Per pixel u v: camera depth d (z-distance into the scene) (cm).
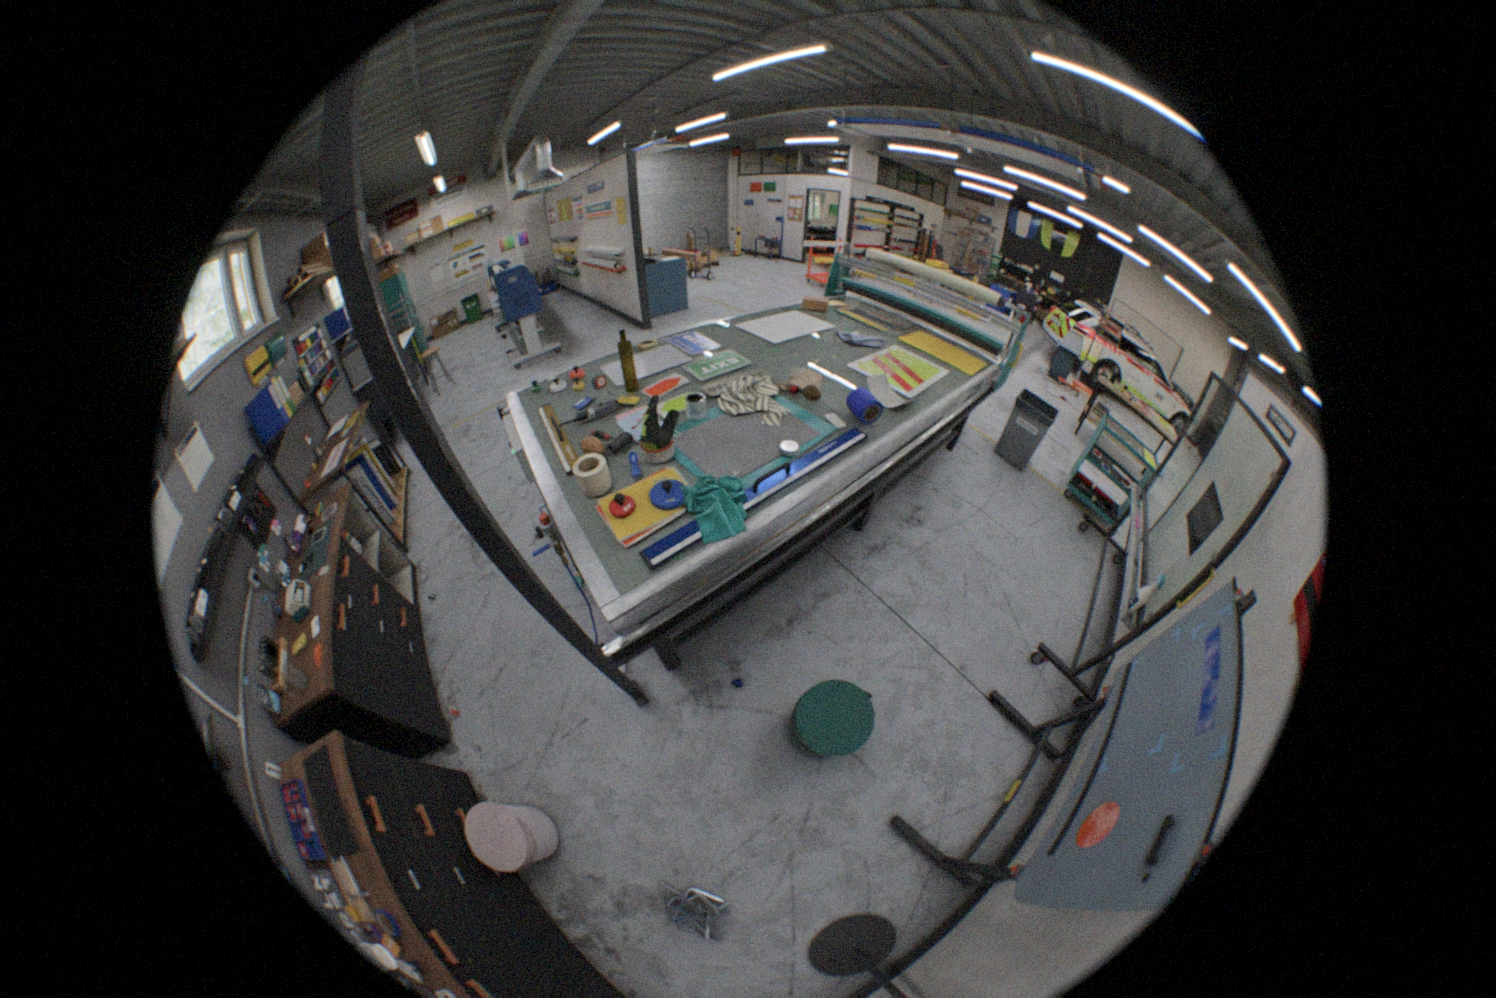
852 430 142.9
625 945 64.3
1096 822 34.2
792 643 174.3
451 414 331.0
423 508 232.0
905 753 132.1
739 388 155.7
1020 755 119.1
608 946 62.1
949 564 204.3
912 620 180.3
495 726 133.5
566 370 186.4
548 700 147.8
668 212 746.8
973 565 203.0
